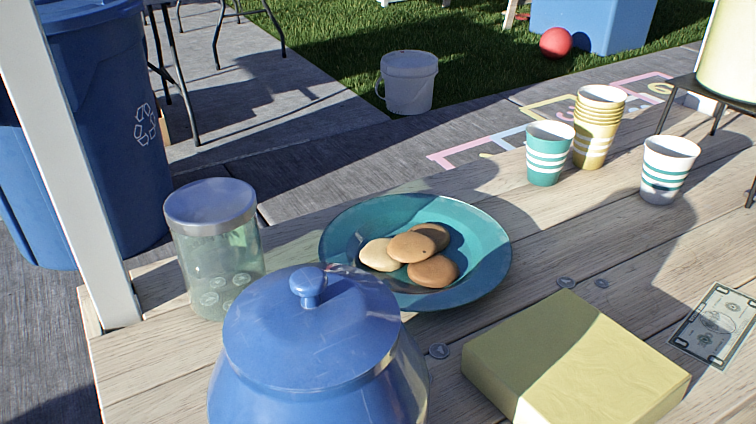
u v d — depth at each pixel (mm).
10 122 1625
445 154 2666
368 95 3243
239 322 415
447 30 4324
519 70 3580
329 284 437
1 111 1604
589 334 618
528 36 4131
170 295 746
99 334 690
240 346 399
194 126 2707
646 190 910
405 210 875
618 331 621
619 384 562
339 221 844
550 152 913
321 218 891
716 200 919
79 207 610
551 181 954
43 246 1916
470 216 853
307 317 406
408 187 965
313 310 411
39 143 560
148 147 1959
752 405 1060
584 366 581
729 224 863
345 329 399
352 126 2939
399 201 890
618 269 778
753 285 747
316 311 410
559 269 780
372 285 448
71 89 1641
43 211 1826
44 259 1955
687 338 670
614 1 3574
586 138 969
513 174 997
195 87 3423
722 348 656
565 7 3920
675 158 847
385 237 823
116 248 655
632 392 553
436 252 804
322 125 2953
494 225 829
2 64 512
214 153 2708
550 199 928
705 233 844
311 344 388
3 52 508
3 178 1765
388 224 862
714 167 1008
